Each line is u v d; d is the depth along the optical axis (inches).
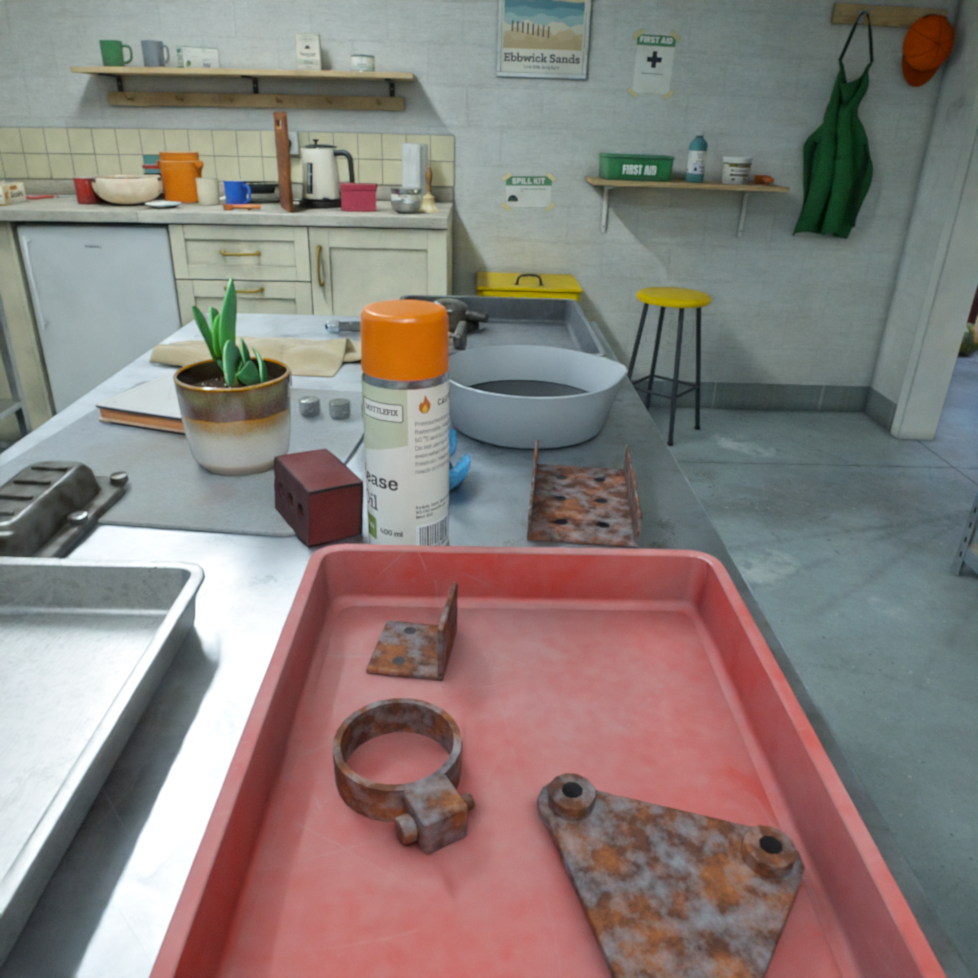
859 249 132.39
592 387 37.45
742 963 12.08
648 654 20.18
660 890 13.26
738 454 124.34
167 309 112.63
